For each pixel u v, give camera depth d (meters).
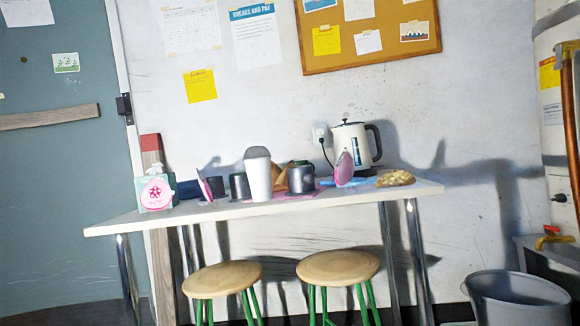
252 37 1.471
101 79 1.558
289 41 1.456
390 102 1.426
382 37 1.403
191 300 1.574
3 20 1.586
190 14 1.493
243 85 1.488
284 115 1.477
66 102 1.583
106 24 1.540
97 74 1.558
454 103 1.400
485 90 1.385
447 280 1.445
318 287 1.506
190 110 1.520
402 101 1.421
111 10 1.517
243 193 1.029
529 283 1.240
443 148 1.415
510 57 1.368
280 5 1.451
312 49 1.435
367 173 1.199
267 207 0.885
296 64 1.458
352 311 1.491
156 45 1.519
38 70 1.587
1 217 1.649
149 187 1.006
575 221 1.083
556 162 1.112
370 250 1.472
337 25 1.418
